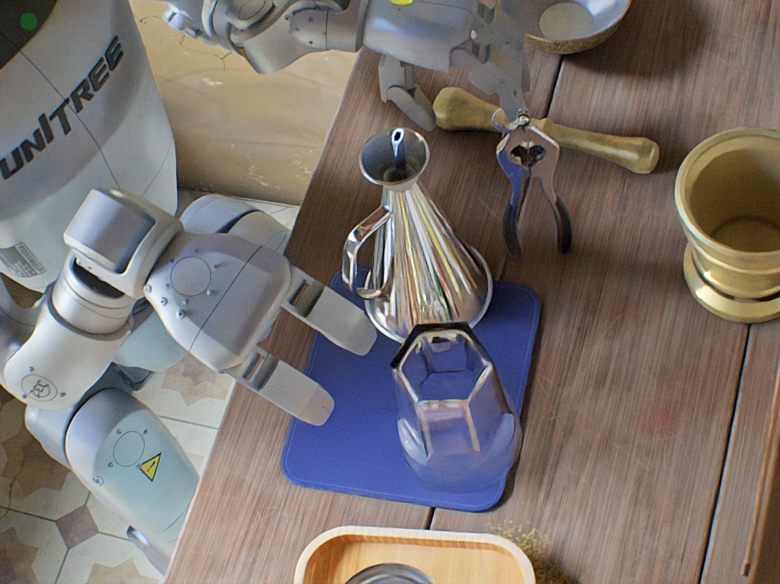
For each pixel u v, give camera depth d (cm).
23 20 98.2
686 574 100.7
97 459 129.1
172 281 90.5
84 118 103.4
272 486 109.0
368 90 127.7
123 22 104.8
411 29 109.0
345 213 121.1
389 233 104.9
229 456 110.8
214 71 198.8
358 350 96.7
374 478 107.7
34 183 102.5
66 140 102.8
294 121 204.6
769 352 108.8
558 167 120.5
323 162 124.2
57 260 111.1
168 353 131.9
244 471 110.0
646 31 126.9
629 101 123.1
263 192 225.1
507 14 115.8
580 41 121.4
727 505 102.9
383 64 115.0
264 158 215.9
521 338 112.1
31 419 133.0
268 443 110.9
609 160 120.1
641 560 101.7
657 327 111.3
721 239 111.8
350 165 123.7
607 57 125.9
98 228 90.6
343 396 111.6
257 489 109.0
